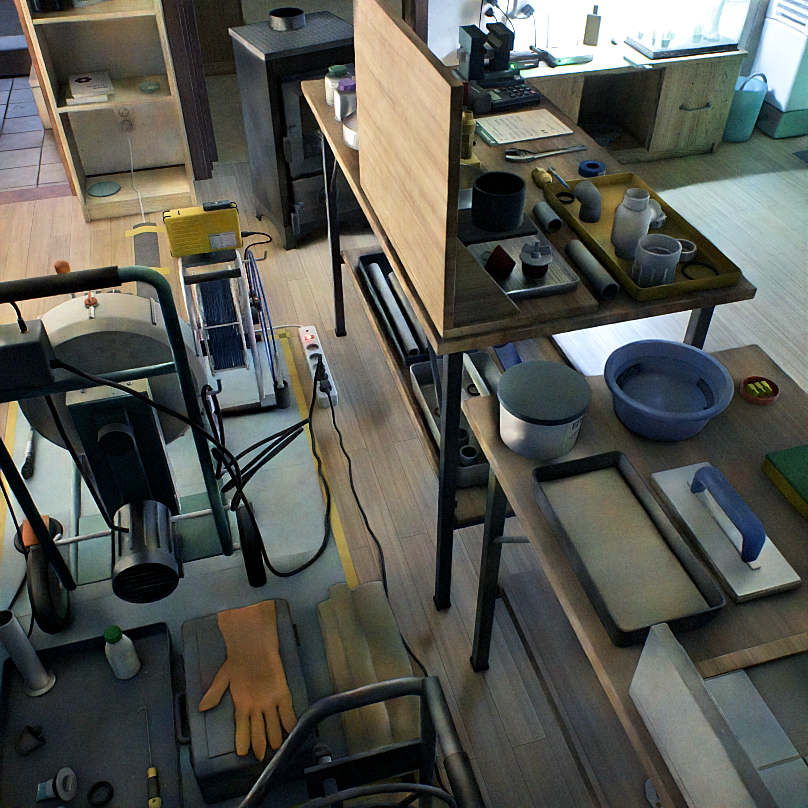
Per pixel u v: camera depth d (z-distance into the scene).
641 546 1.034
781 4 3.579
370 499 2.095
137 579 1.660
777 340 2.594
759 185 3.405
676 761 0.827
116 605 1.856
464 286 1.240
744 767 0.718
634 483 1.110
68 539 1.748
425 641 1.780
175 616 1.832
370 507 2.074
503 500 1.372
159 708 1.662
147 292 2.810
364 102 1.509
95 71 3.083
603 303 1.357
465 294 1.251
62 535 2.011
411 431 2.286
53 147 3.742
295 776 1.535
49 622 1.699
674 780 0.841
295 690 1.566
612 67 3.204
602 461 1.139
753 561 1.028
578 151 1.805
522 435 1.170
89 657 1.752
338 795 0.925
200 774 1.446
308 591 1.881
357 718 1.624
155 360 1.699
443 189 1.130
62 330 1.612
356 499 2.087
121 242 3.087
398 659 1.689
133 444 1.640
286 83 2.644
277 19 2.712
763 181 3.432
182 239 2.145
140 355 1.681
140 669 1.729
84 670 1.728
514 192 1.270
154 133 3.308
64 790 1.508
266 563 1.811
